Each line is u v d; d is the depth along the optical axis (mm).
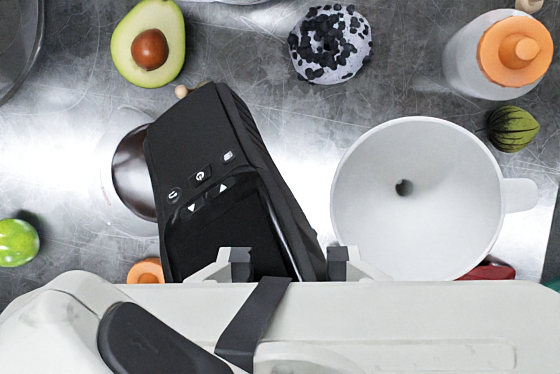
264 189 312
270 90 650
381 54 628
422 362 193
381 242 443
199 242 318
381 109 636
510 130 577
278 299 212
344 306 218
